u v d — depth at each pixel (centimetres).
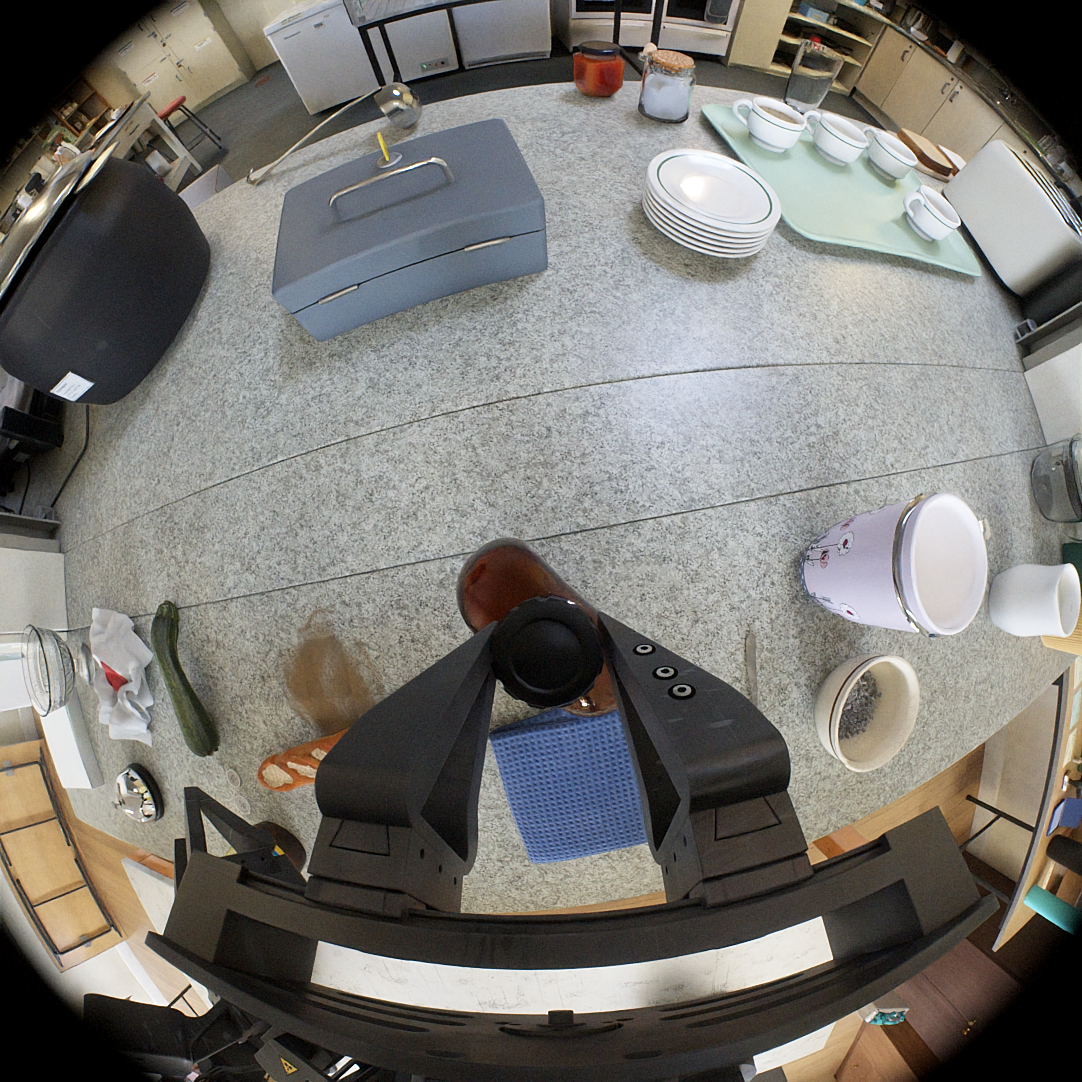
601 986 26.0
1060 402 25.3
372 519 33.3
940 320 32.4
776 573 31.2
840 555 23.2
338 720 31.9
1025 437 30.3
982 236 29.8
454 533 32.9
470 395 33.9
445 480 33.3
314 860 5.2
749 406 32.6
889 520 18.9
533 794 29.8
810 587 28.0
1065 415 24.9
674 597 31.5
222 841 31.2
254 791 31.7
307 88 130.0
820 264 33.7
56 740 30.8
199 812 14.9
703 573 31.6
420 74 147.0
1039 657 27.5
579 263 34.7
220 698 32.7
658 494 32.3
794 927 25.5
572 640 10.8
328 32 94.3
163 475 35.4
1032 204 17.0
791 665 30.4
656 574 31.8
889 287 33.1
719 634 31.1
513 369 33.9
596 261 34.6
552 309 34.3
